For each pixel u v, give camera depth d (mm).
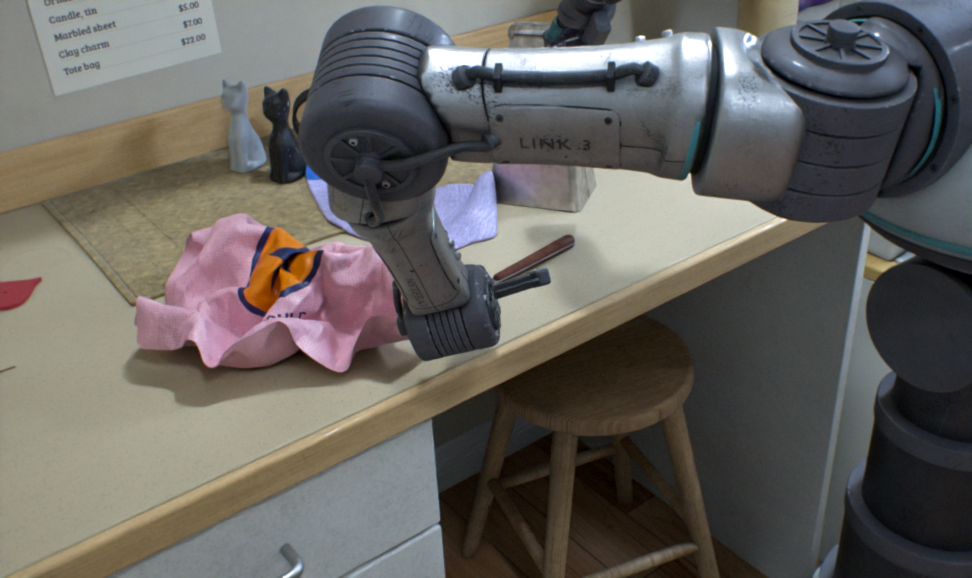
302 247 966
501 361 922
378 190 577
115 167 1279
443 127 552
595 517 1821
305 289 929
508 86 538
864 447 1549
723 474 1687
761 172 522
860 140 511
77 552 723
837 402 1437
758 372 1540
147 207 1206
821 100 501
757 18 1606
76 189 1258
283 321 865
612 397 1376
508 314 974
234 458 805
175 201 1217
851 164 520
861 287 1454
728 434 1643
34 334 977
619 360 1454
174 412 860
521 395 1386
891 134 518
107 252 1110
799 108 506
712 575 1552
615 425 1337
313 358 876
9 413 868
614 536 1778
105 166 1270
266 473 801
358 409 854
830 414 1450
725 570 1700
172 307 882
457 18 1533
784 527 1609
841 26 516
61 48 1198
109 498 770
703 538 1522
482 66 535
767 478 1603
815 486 1523
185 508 765
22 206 1226
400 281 689
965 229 574
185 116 1310
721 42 531
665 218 1136
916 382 696
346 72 540
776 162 517
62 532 740
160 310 881
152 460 806
